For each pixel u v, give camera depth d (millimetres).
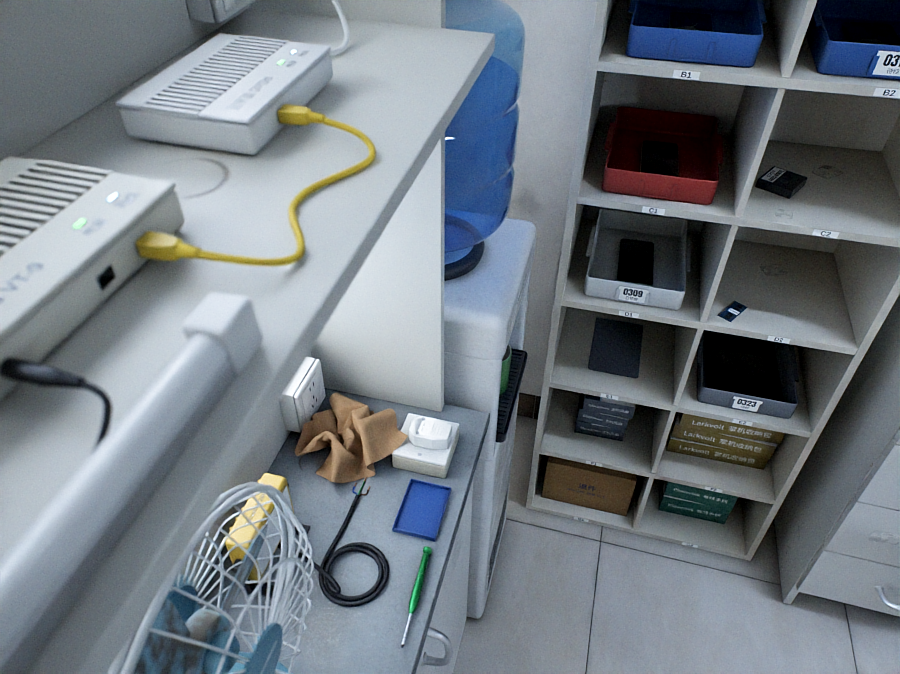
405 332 1069
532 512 1960
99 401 345
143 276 421
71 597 262
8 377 334
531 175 1678
